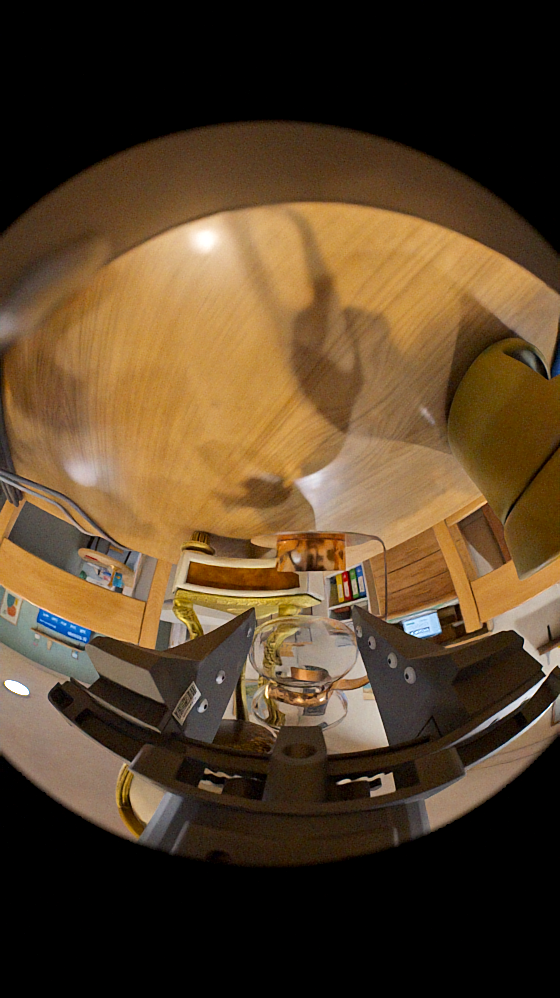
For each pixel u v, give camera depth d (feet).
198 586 0.560
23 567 0.694
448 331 0.217
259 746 0.310
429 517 0.641
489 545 4.179
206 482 0.523
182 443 0.429
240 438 0.421
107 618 0.937
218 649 0.219
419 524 0.676
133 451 0.441
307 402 0.358
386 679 0.180
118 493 0.562
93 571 5.662
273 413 0.377
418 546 5.116
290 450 0.444
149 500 0.585
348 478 0.504
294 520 0.648
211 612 2.350
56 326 0.188
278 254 0.171
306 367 0.308
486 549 4.227
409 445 0.416
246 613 0.331
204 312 0.237
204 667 0.186
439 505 0.587
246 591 0.574
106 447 0.426
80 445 0.414
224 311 0.238
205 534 0.714
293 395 0.349
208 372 0.314
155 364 0.294
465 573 0.984
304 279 0.200
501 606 0.696
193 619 0.564
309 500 0.572
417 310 0.207
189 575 0.580
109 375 0.294
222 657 0.224
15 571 0.642
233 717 5.432
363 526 0.677
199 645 0.218
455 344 0.231
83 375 0.282
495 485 0.231
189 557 0.602
